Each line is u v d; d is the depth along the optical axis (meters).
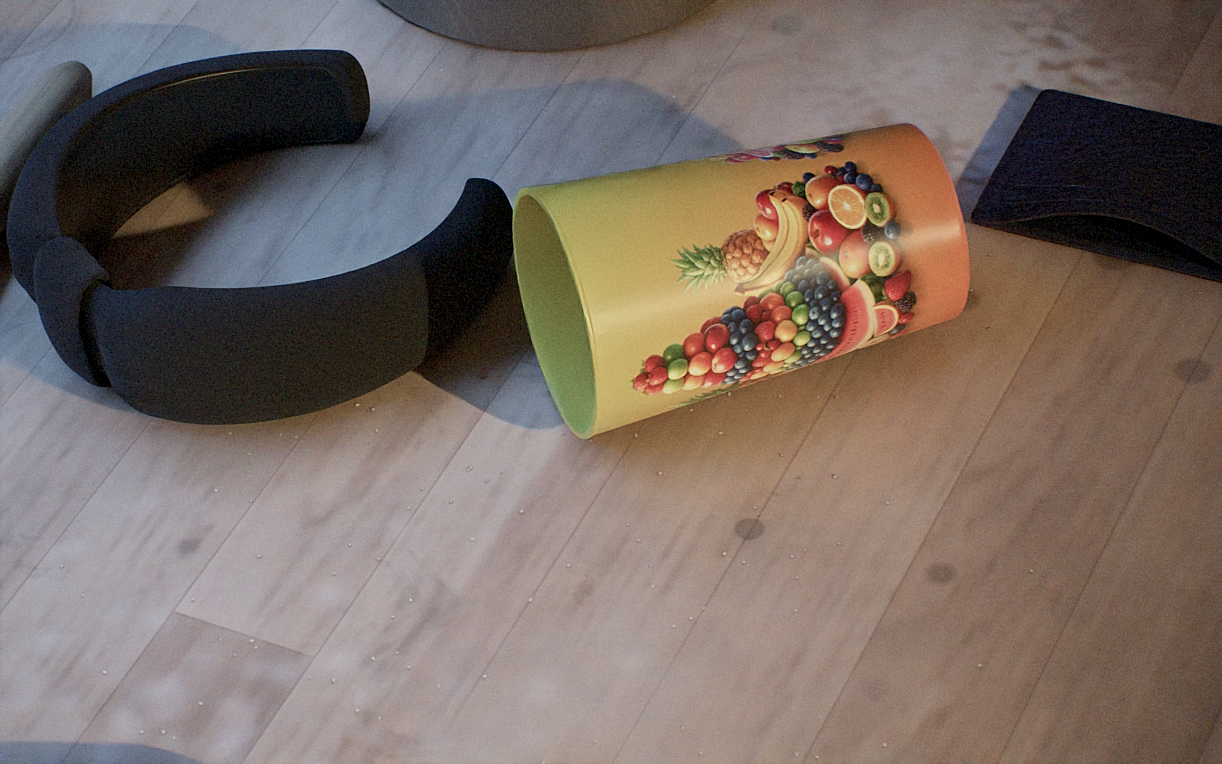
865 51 1.188
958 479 1.031
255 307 1.048
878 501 1.028
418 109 1.192
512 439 1.065
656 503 1.038
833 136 1.058
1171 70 1.162
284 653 1.009
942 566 1.006
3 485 1.076
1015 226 1.107
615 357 1.012
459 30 1.210
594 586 1.015
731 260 1.019
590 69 1.198
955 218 1.038
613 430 1.063
